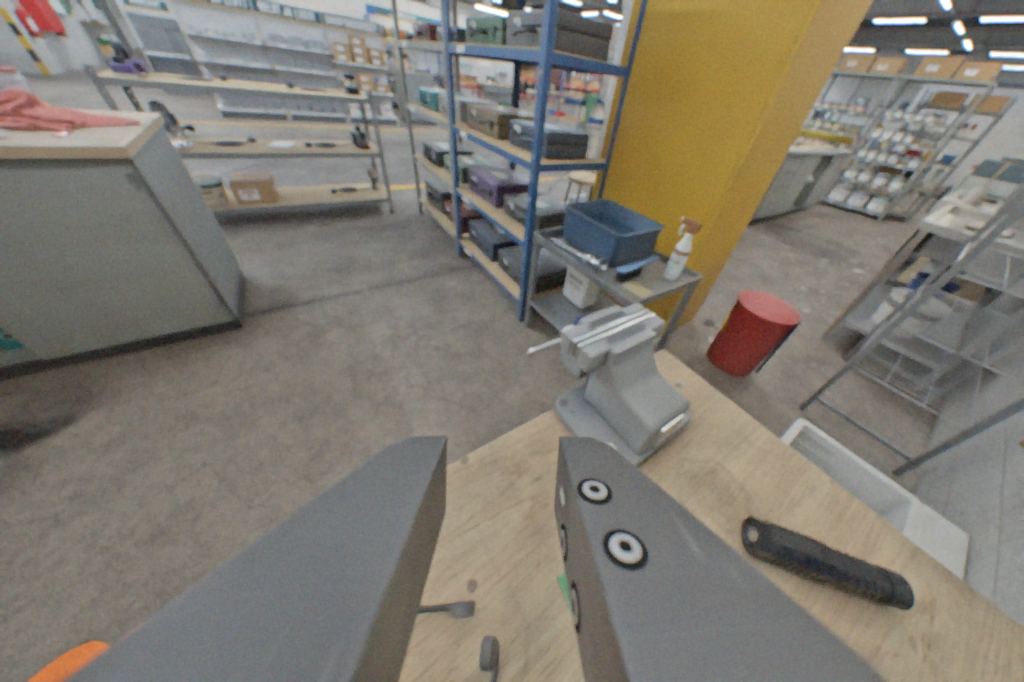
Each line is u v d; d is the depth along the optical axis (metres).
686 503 0.354
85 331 1.278
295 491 1.093
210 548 0.946
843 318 2.140
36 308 1.168
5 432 1.125
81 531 0.939
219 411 1.285
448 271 2.367
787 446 0.433
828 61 1.305
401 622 0.054
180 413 1.258
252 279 1.995
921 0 12.233
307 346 1.616
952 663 0.274
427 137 6.294
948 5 8.981
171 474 1.086
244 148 2.359
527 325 1.940
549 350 1.819
